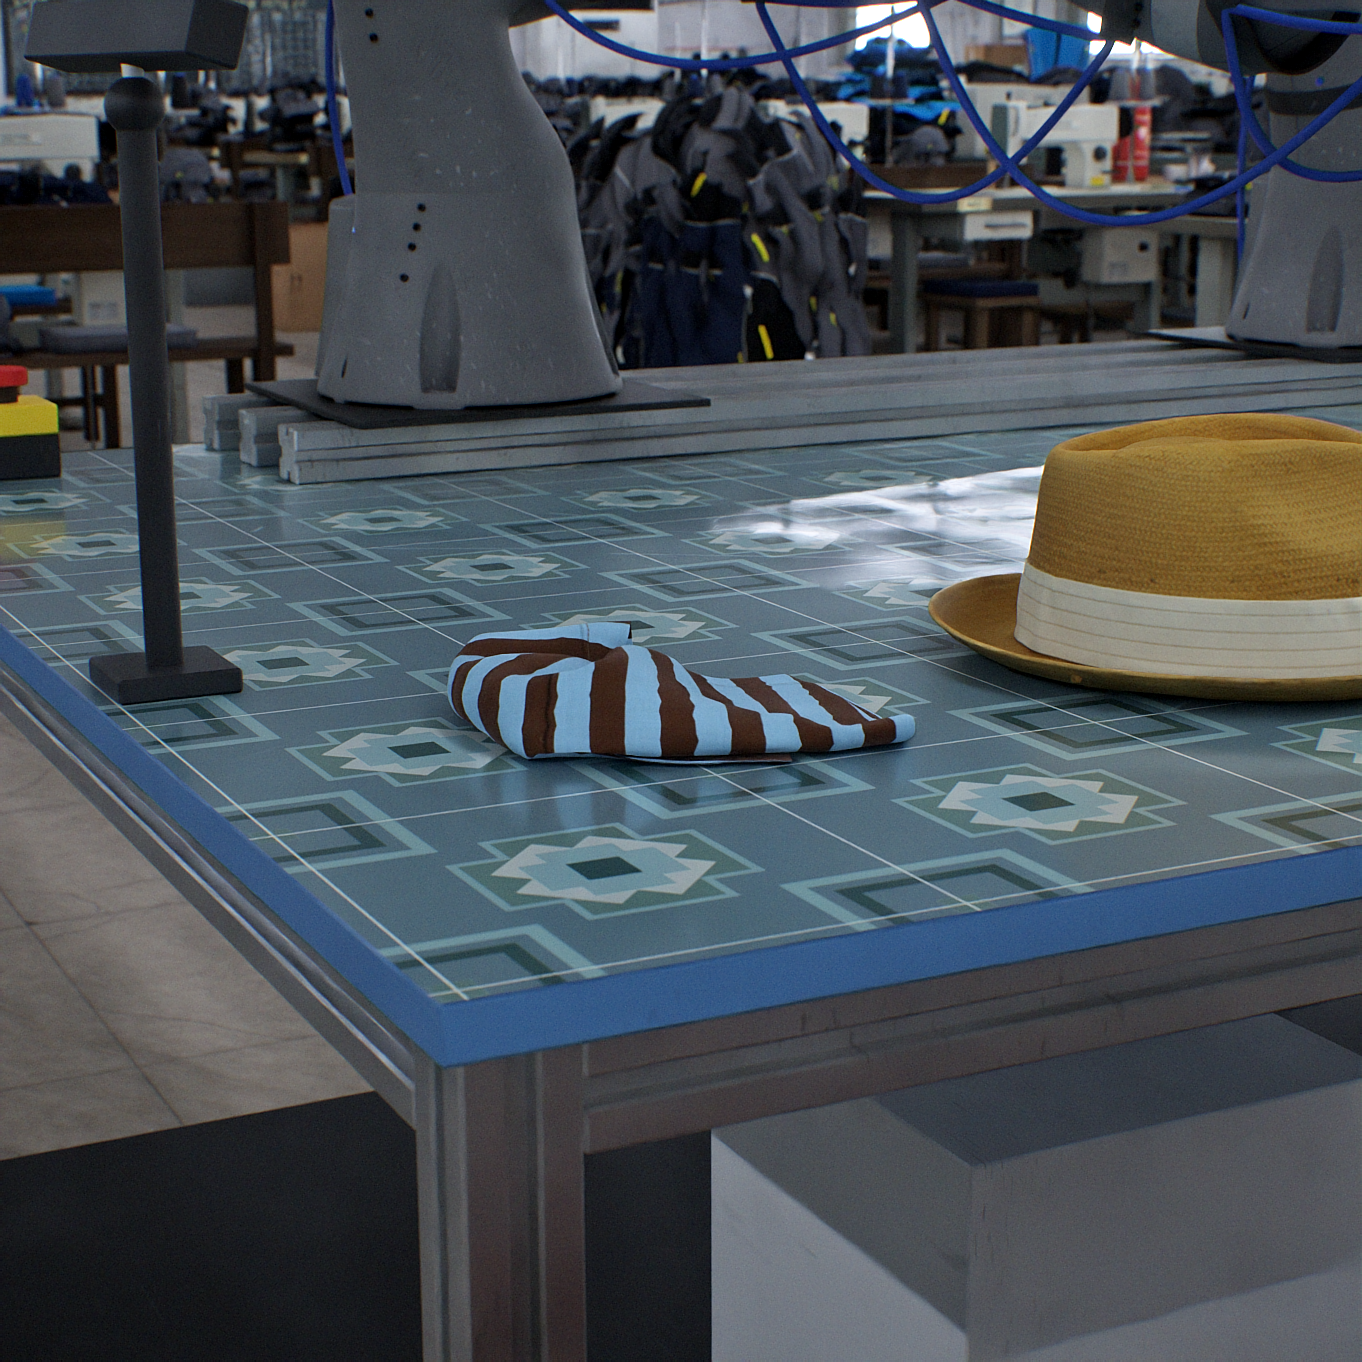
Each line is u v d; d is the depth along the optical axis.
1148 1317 1.453
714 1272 1.684
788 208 7.442
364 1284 1.830
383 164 1.904
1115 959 0.926
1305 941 0.980
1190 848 0.952
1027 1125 1.427
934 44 1.722
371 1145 2.071
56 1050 2.911
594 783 1.045
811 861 0.938
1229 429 1.299
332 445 1.841
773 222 7.441
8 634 1.350
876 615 1.373
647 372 2.191
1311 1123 1.479
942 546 1.578
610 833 0.975
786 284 7.529
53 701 1.265
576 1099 0.836
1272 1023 1.579
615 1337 1.750
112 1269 1.856
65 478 1.875
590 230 8.005
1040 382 2.106
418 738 1.119
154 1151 2.062
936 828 0.979
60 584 1.473
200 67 1.107
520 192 1.903
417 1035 0.816
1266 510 1.188
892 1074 0.892
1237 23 1.560
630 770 1.065
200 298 12.852
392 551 1.572
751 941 0.851
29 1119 2.716
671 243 7.462
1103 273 8.044
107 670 1.201
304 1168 2.027
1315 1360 1.521
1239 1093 1.470
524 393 1.901
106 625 1.359
